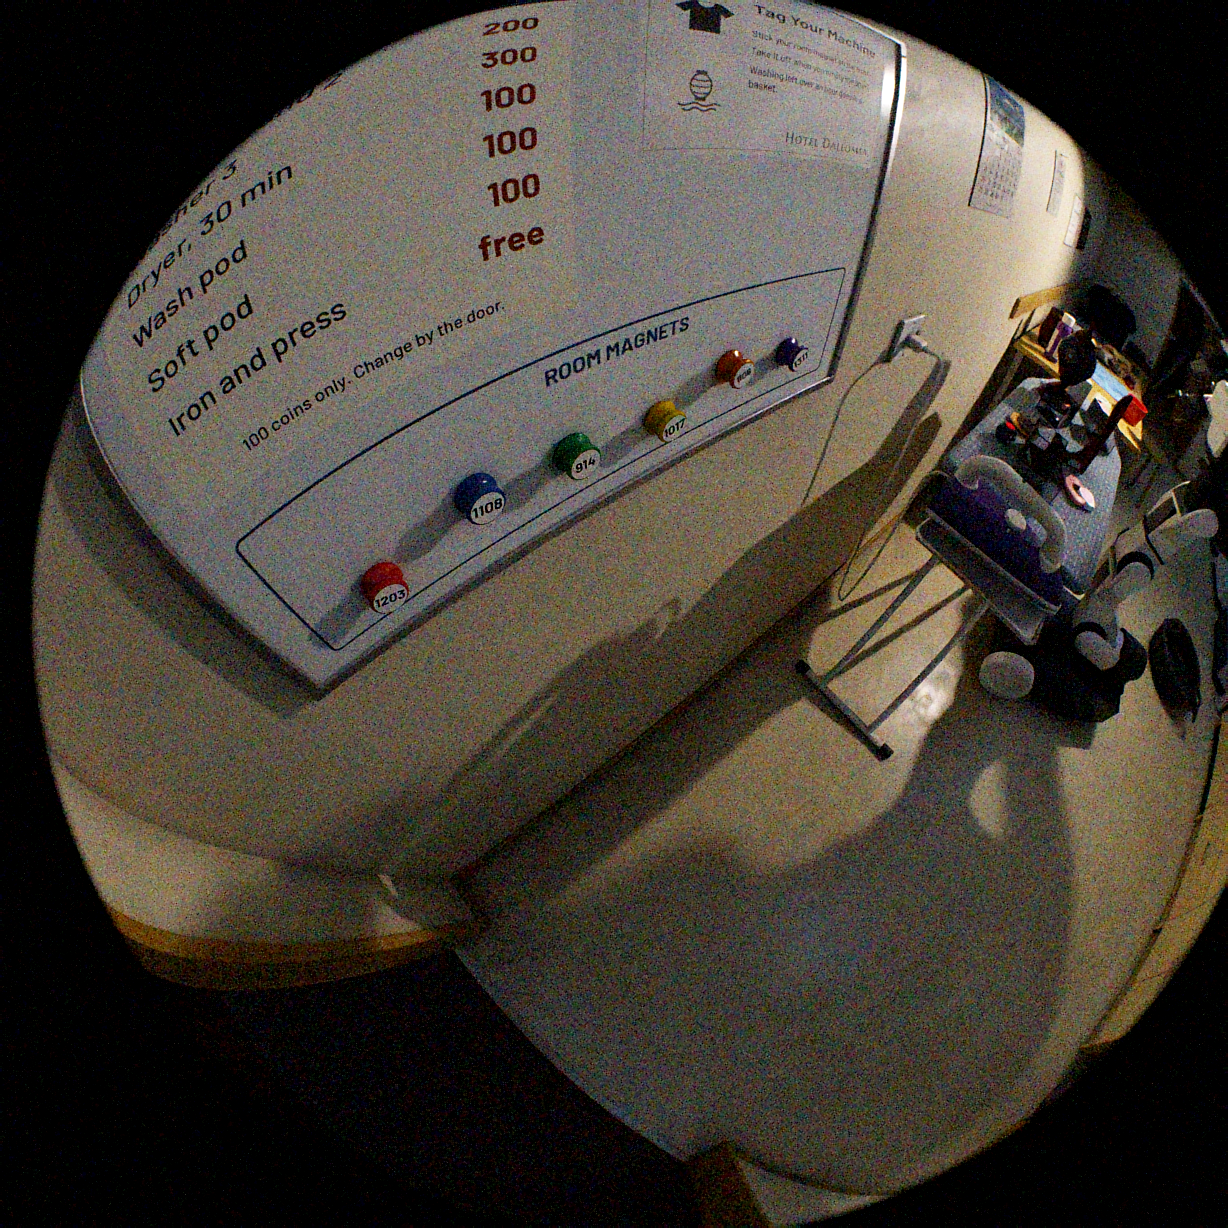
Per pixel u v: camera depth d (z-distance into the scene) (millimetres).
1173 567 1844
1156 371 3256
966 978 977
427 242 182
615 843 1216
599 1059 903
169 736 244
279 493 222
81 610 127
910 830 1231
